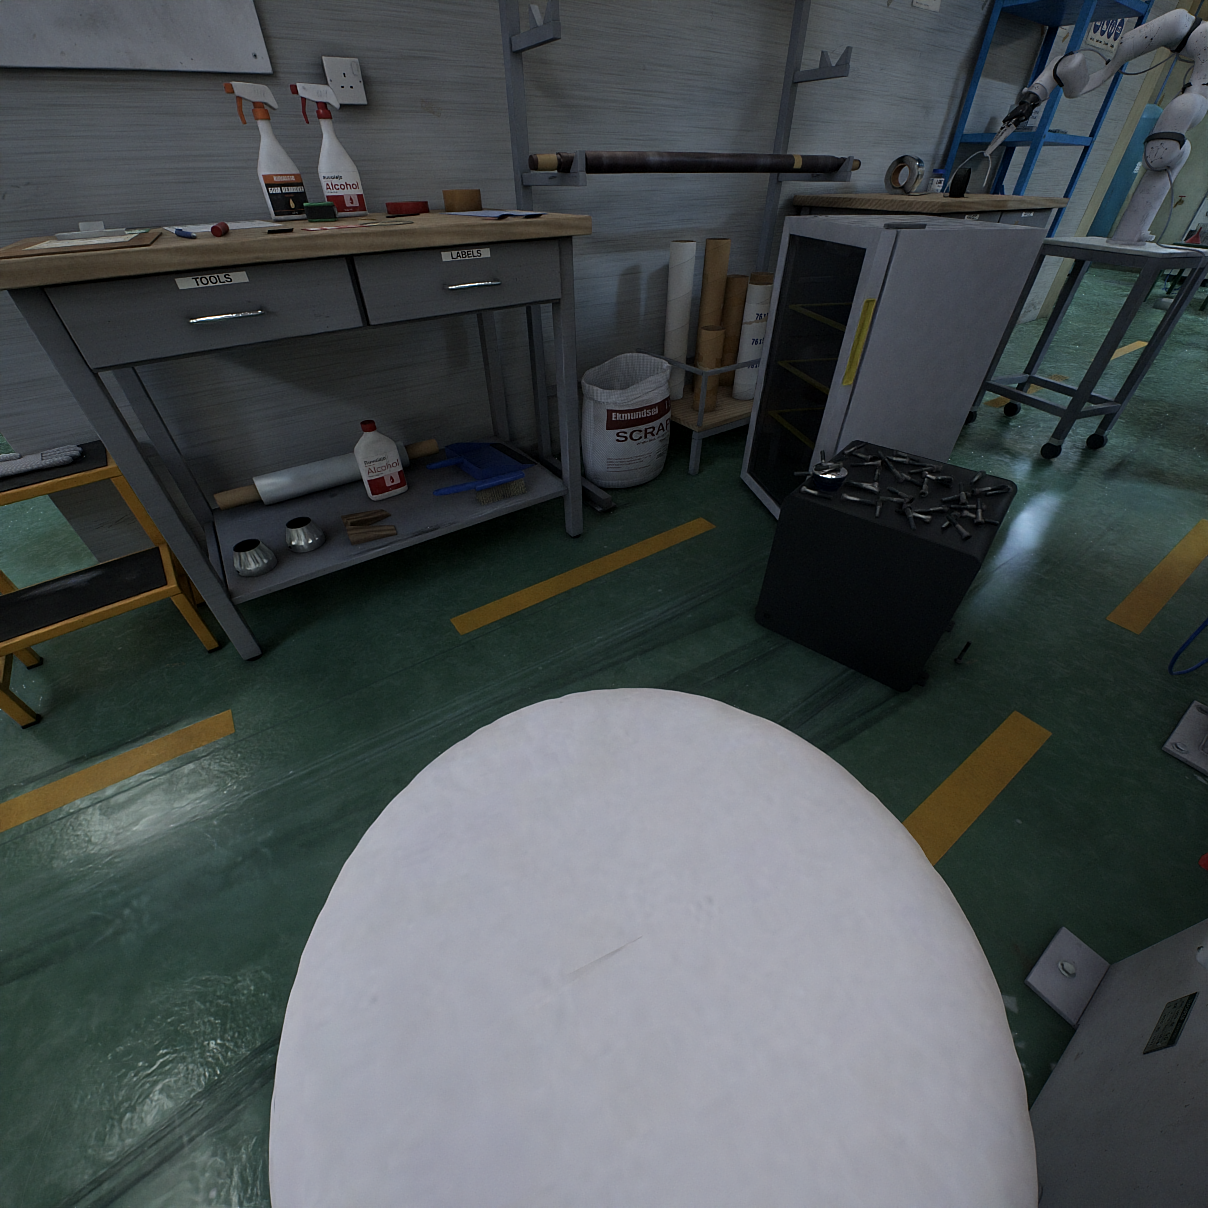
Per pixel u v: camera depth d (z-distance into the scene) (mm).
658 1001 236
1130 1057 563
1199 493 1958
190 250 832
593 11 1482
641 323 2146
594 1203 188
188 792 1038
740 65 1803
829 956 249
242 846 954
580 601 1491
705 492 1982
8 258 747
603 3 1484
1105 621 1402
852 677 1259
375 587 1551
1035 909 856
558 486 1626
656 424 1892
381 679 1269
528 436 2128
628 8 1525
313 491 1590
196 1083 697
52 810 1007
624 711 368
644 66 1636
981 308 1295
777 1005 234
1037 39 2556
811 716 1171
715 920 262
